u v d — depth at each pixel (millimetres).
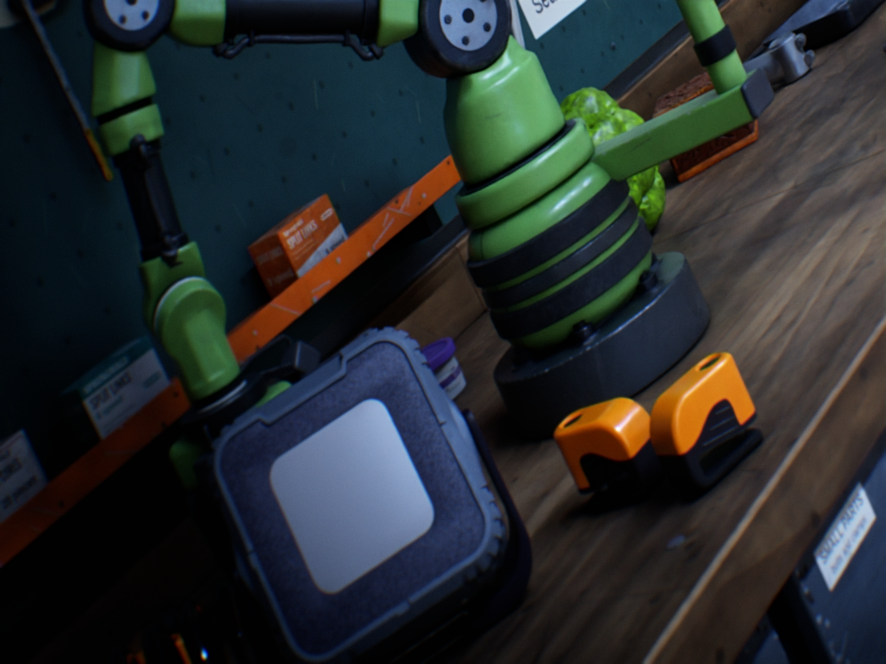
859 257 1357
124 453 1416
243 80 1753
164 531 1532
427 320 1844
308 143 1795
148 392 1480
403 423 1093
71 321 1527
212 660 1088
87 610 1453
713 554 1008
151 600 1502
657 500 1133
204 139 1695
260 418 1095
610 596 1034
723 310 1431
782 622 1116
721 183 1841
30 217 1525
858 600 1123
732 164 1893
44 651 1412
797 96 2022
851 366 1159
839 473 1112
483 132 1377
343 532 1070
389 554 1064
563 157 1378
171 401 1465
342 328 1793
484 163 1382
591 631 1004
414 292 1841
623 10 2259
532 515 1239
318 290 1621
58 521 1387
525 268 1364
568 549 1141
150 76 1311
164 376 1495
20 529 1327
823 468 1101
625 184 1414
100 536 1516
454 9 1374
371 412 1096
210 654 1090
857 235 1411
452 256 1898
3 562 1308
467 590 1076
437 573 1060
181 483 1322
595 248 1369
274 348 1689
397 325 1810
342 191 1812
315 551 1066
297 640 1047
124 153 1302
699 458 1160
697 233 1707
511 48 1399
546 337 1379
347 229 1802
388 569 1061
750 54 2445
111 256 1577
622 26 2248
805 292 1353
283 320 1580
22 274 1503
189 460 1316
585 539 1141
